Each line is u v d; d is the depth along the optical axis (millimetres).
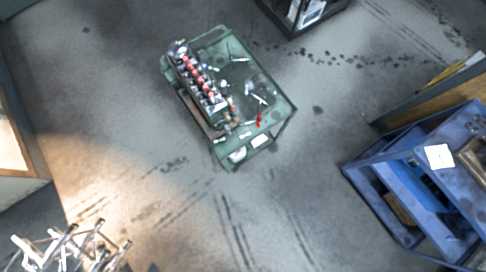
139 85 1925
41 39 2053
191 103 1010
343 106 1880
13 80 1936
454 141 969
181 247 1579
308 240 1595
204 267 1545
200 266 1547
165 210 1647
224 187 1694
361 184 1579
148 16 2127
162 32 2076
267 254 1569
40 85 1923
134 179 1707
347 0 2041
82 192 1679
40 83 1928
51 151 1764
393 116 1555
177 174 1719
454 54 2028
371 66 1987
